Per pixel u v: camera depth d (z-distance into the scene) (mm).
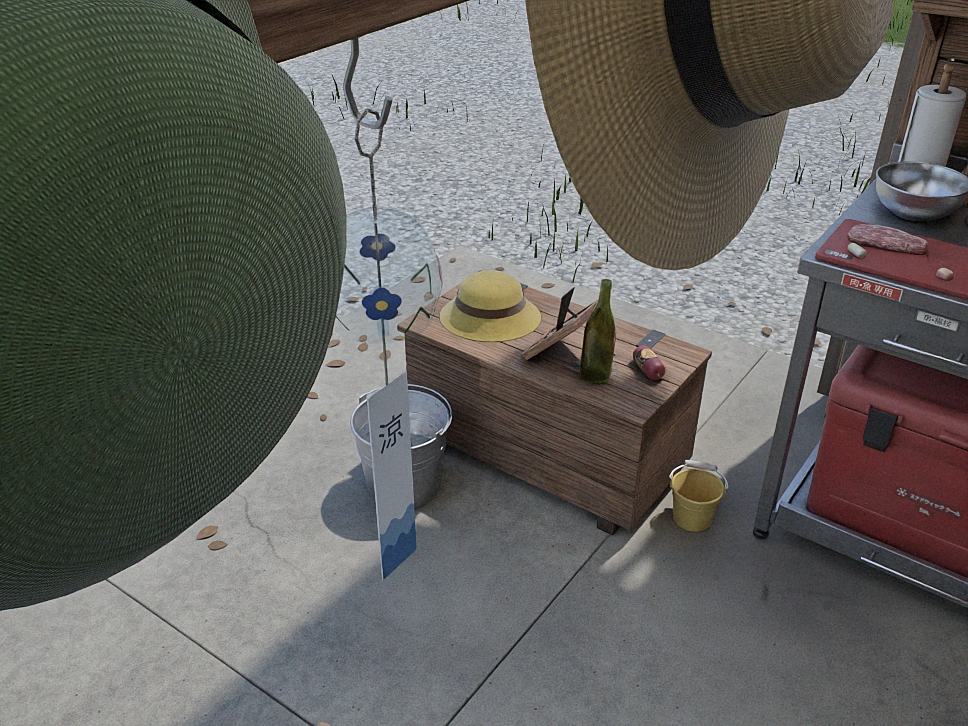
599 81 531
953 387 2218
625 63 544
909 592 2396
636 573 2440
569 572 2441
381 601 2357
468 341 2578
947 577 2262
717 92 576
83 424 225
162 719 2080
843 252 2071
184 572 2435
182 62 226
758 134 710
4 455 211
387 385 561
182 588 2391
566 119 518
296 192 258
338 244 282
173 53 225
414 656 2220
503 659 2224
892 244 2067
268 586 2397
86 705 2109
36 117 198
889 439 2198
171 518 264
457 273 3766
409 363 2727
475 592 2383
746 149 693
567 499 2592
